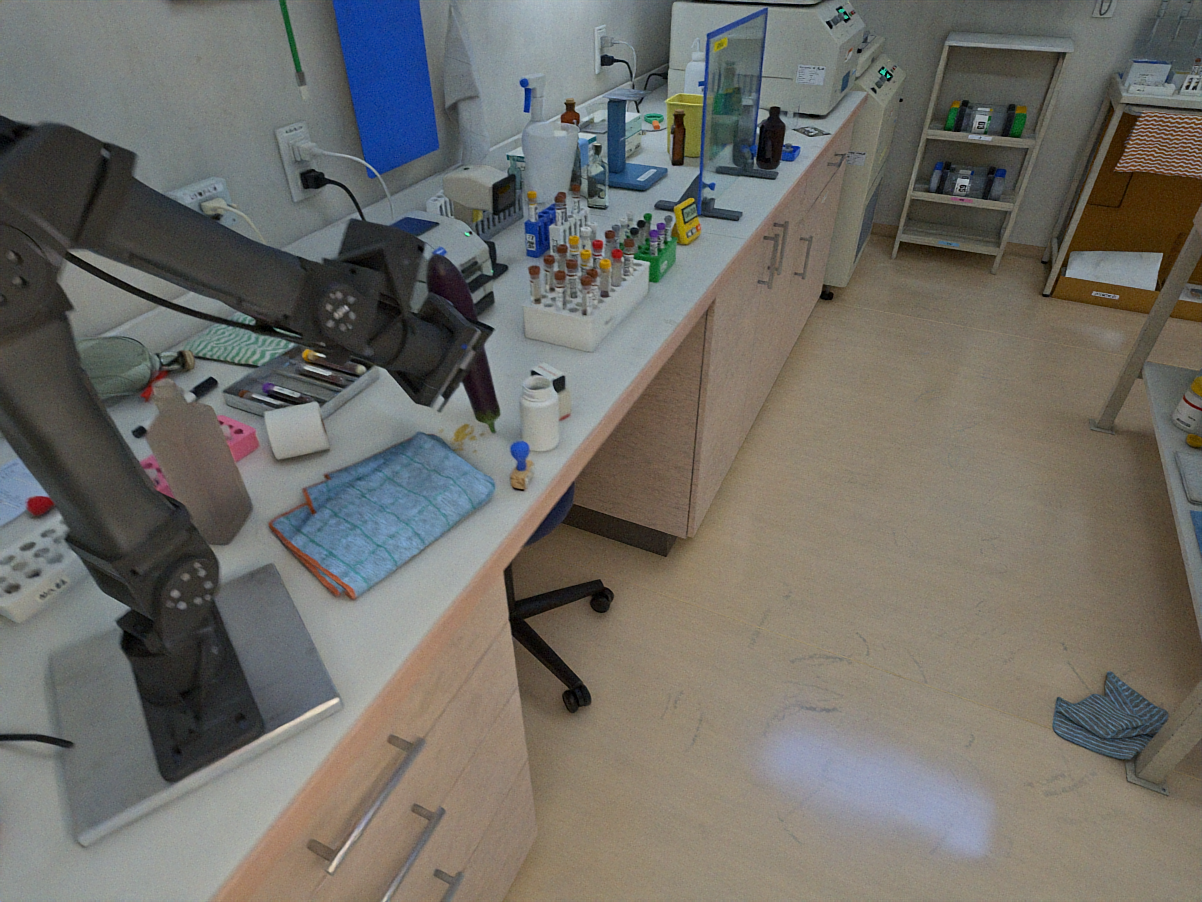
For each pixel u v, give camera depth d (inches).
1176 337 111.73
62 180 15.52
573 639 67.34
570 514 78.25
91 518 19.06
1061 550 75.99
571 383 40.14
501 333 44.72
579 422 37.19
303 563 29.29
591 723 60.53
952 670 64.42
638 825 53.91
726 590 71.93
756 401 85.81
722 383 66.19
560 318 42.24
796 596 71.27
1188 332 112.96
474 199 46.62
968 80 124.85
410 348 27.82
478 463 34.57
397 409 38.22
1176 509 66.61
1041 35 117.36
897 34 125.50
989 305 120.67
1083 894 50.03
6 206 14.76
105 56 36.95
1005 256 136.66
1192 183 116.86
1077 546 76.44
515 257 54.00
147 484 20.26
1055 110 122.04
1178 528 65.07
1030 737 59.30
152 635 21.39
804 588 72.08
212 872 20.20
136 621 22.65
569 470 34.65
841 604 70.44
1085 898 49.83
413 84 54.92
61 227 15.76
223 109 43.52
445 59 58.83
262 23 44.39
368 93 51.08
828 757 58.04
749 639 67.22
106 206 16.61
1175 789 55.81
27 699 24.58
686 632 67.89
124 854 20.59
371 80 51.02
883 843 52.78
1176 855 52.01
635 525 74.81
